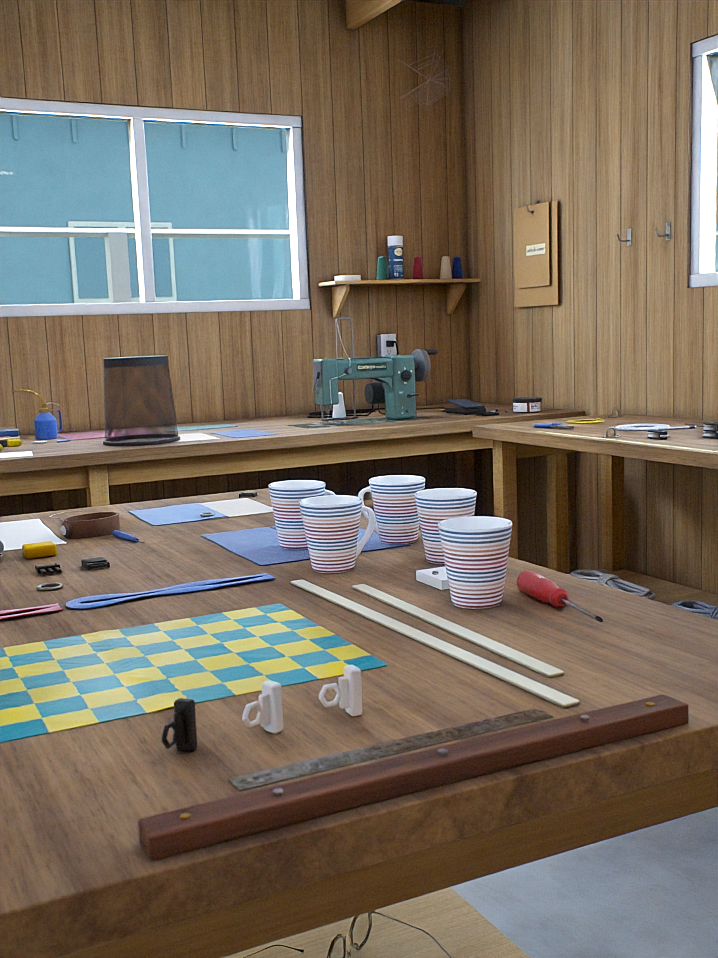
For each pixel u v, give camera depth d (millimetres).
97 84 4098
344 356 4679
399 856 796
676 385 3771
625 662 1103
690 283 3680
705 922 2058
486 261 4766
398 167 4699
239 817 749
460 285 4758
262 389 4525
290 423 4165
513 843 930
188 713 903
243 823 751
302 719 975
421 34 4681
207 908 730
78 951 766
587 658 1120
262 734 943
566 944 1999
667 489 3861
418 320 4824
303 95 4469
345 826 772
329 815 781
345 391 4699
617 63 3895
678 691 1013
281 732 946
